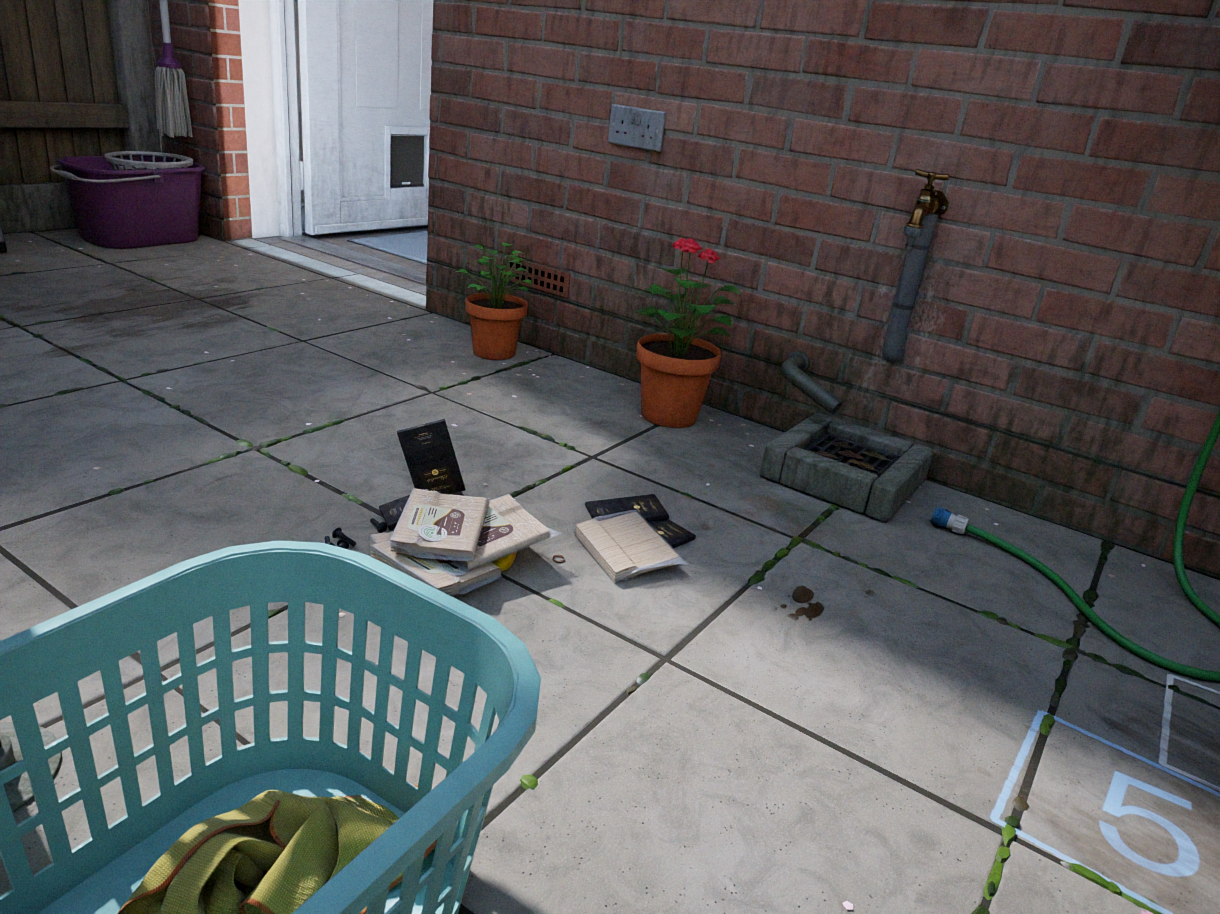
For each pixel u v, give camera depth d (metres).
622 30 1.959
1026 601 1.446
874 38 1.663
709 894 0.863
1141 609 1.463
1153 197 1.485
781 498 1.695
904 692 1.189
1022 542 1.638
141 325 2.179
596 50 2.010
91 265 2.612
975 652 1.293
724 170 1.912
